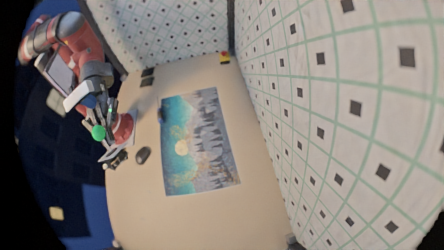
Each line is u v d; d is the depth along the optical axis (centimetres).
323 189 20.3
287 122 34.1
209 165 51.9
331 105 17.7
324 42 16.2
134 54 70.5
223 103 69.3
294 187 33.9
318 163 22.2
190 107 67.0
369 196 9.4
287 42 26.2
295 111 29.2
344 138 15.5
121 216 30.9
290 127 32.8
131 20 51.4
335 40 14.1
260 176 50.2
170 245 29.0
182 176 48.2
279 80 34.3
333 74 16.2
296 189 32.6
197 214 39.8
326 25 14.7
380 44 7.9
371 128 10.8
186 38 76.1
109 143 18.8
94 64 19.5
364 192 10.5
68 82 20.5
